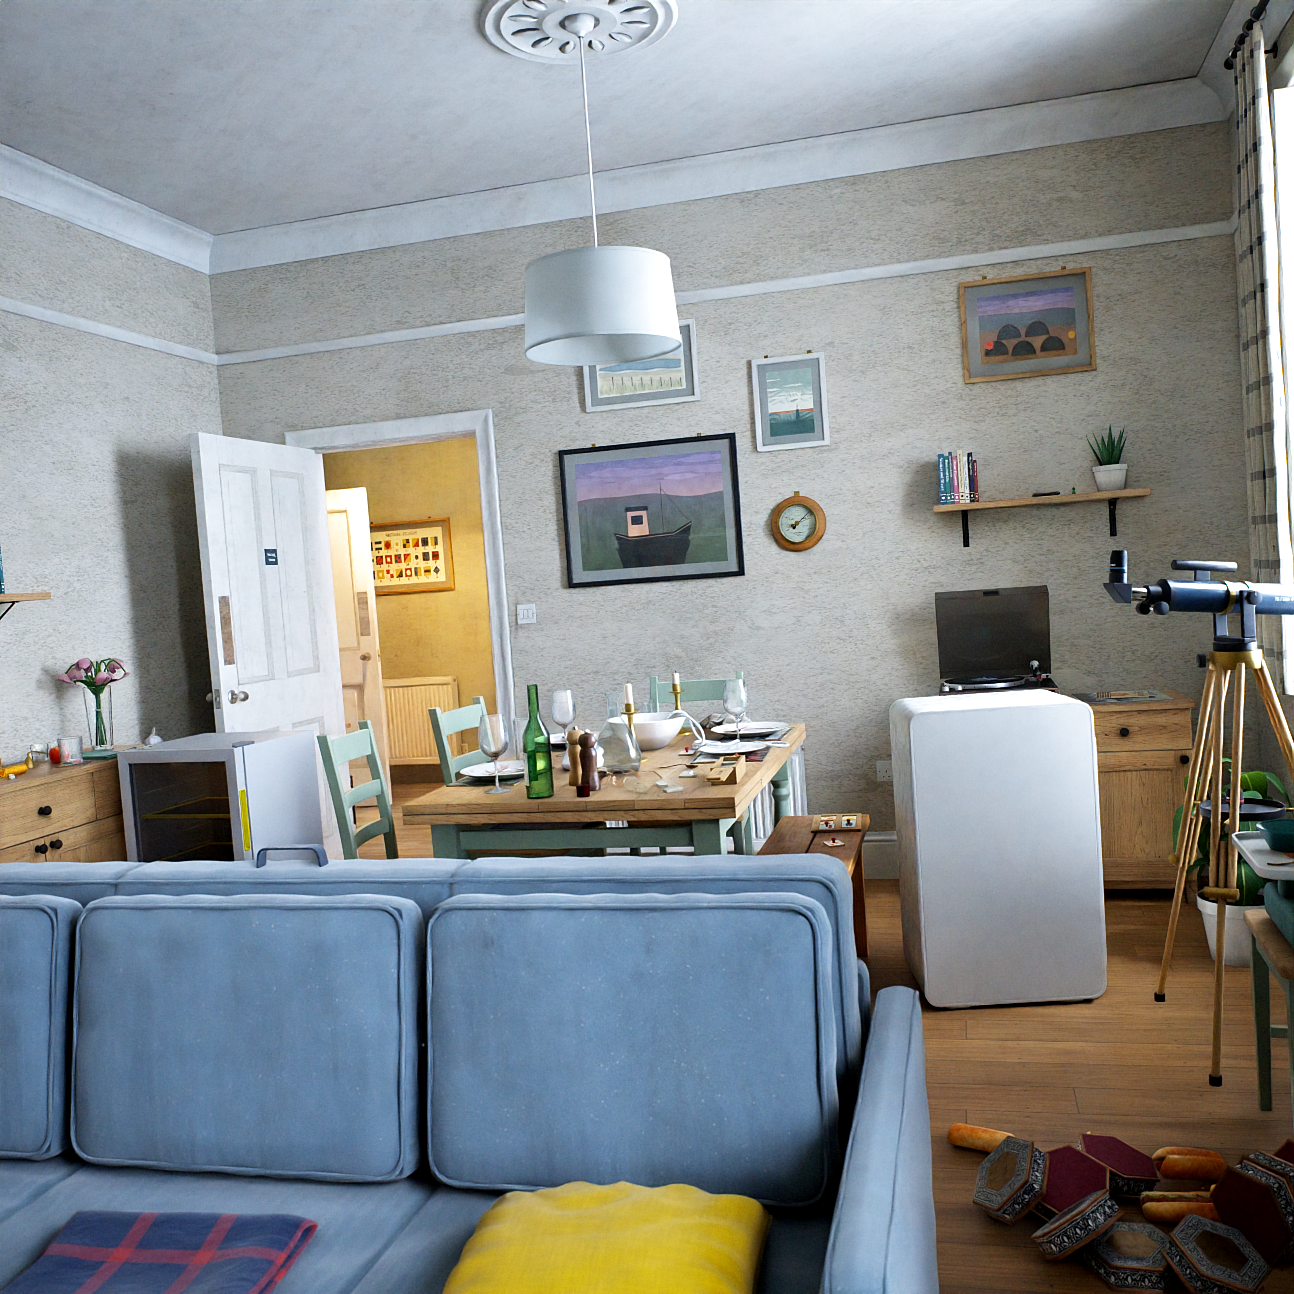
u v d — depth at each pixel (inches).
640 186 198.94
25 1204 71.82
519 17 140.69
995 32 154.91
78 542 184.63
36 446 177.17
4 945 76.41
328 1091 69.73
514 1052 66.79
